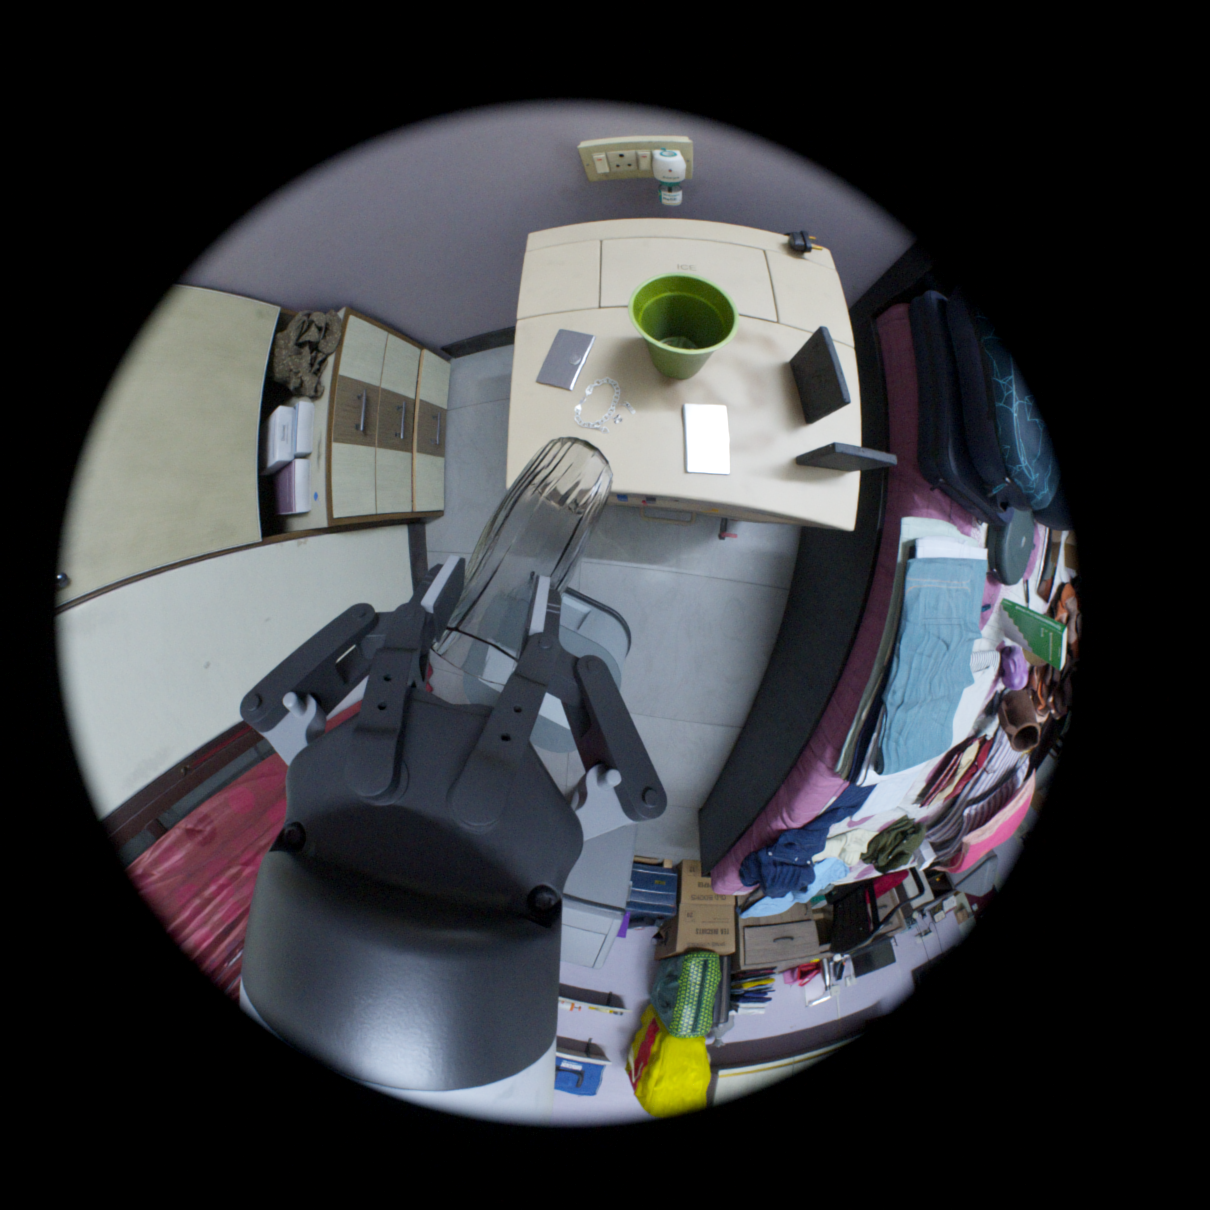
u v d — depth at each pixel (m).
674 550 0.887
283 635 0.579
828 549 0.570
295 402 0.508
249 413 0.336
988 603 0.207
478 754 0.062
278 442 0.440
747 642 0.906
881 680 0.363
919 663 0.269
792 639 0.738
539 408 0.355
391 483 0.779
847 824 0.481
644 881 1.307
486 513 1.024
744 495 0.321
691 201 0.153
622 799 0.072
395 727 0.061
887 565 0.364
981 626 0.230
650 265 0.227
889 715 0.317
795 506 0.302
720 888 0.723
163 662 0.232
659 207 0.186
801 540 0.719
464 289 0.457
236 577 0.424
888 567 0.361
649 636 1.004
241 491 0.391
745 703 0.976
